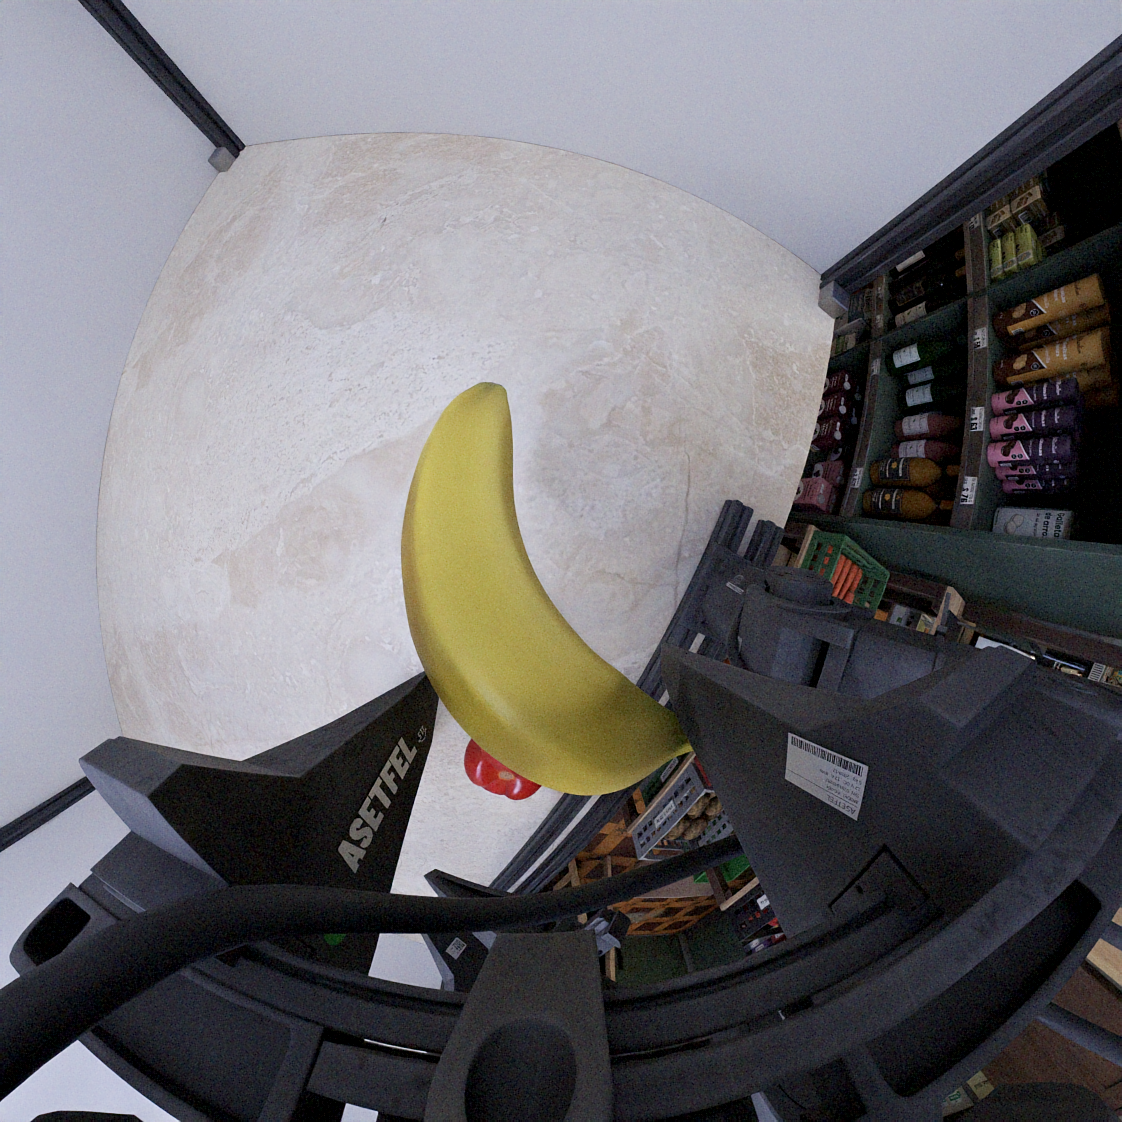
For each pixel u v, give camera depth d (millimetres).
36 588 162
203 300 222
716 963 1142
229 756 312
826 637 109
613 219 229
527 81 128
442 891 116
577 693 72
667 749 74
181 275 210
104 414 221
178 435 248
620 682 77
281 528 267
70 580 218
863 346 668
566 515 269
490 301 243
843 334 834
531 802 309
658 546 273
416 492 97
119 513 258
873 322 611
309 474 261
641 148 182
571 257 237
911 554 544
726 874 989
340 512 266
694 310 245
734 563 245
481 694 68
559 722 67
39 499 153
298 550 270
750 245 230
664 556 274
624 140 178
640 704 78
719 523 264
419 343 248
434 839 322
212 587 275
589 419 259
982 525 312
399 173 211
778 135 110
